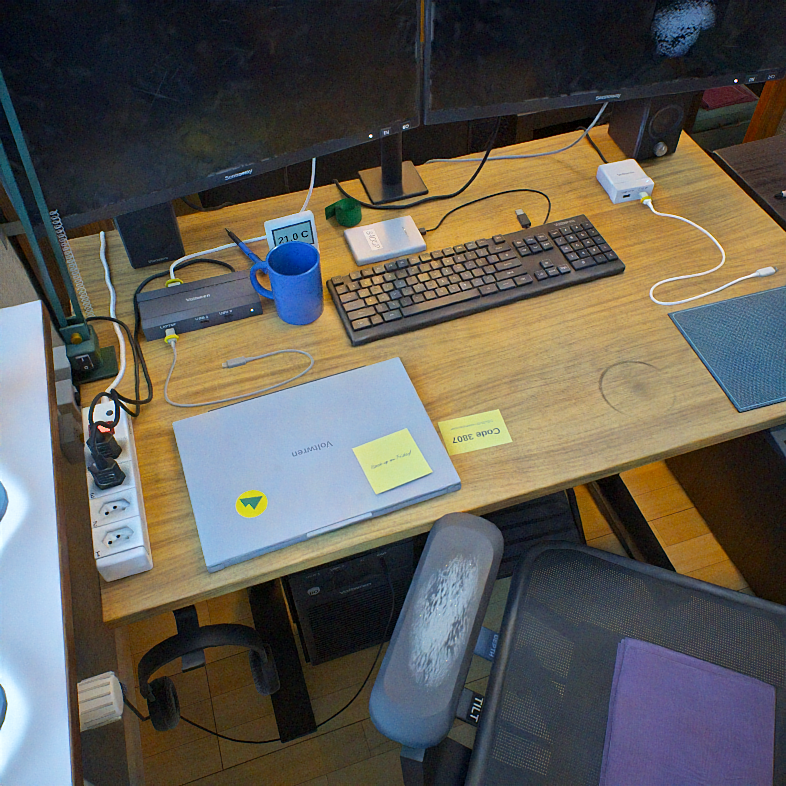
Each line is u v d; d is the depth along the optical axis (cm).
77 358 103.9
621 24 105.3
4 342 100.8
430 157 191.4
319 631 122.4
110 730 136.3
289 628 158.7
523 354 110.6
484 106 110.9
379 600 121.0
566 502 168.0
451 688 74.0
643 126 132.6
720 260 122.1
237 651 160.0
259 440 99.7
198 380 108.7
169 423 104.1
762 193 132.1
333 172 183.5
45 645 75.8
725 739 95.3
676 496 181.0
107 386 108.3
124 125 91.9
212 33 89.0
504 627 103.8
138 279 121.7
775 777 93.2
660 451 100.0
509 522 165.6
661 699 98.2
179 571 90.6
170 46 87.9
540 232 124.6
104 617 87.4
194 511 93.4
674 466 182.1
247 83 95.1
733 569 169.4
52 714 71.8
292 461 97.6
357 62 99.8
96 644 141.5
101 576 90.5
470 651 76.4
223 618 164.4
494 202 132.2
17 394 95.4
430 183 135.7
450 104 109.6
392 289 116.5
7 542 82.8
